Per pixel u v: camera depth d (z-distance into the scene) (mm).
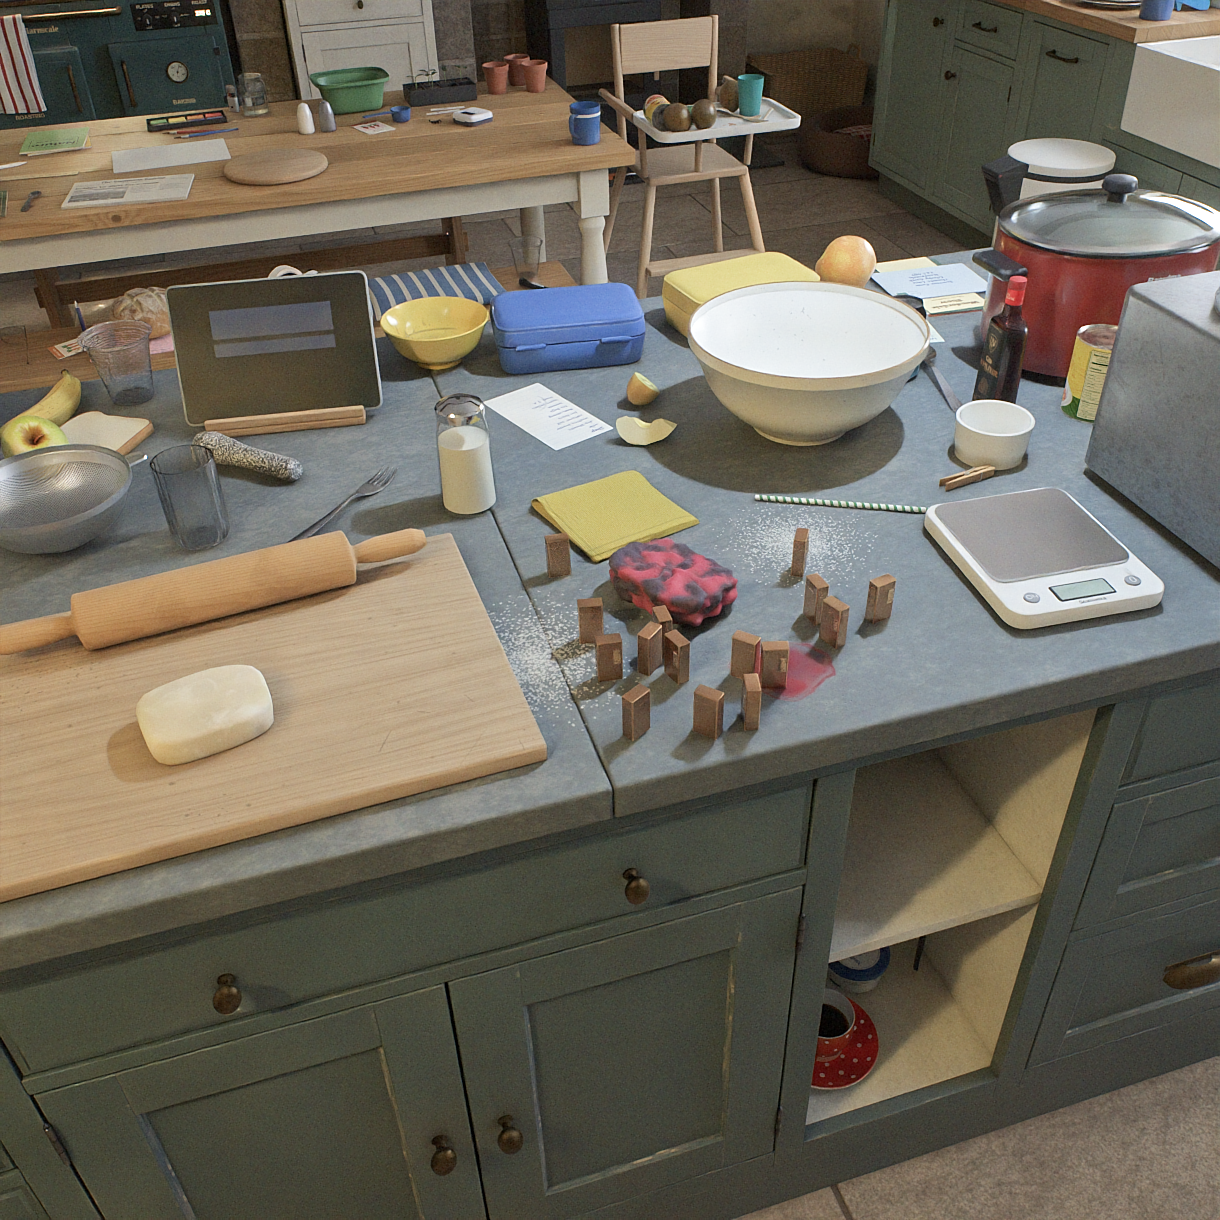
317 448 1476
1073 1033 1586
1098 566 1187
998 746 1439
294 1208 1277
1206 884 1455
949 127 4363
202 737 988
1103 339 1439
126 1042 1034
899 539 1278
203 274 3837
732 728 1045
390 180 2934
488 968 1127
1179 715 1228
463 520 1332
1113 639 1130
